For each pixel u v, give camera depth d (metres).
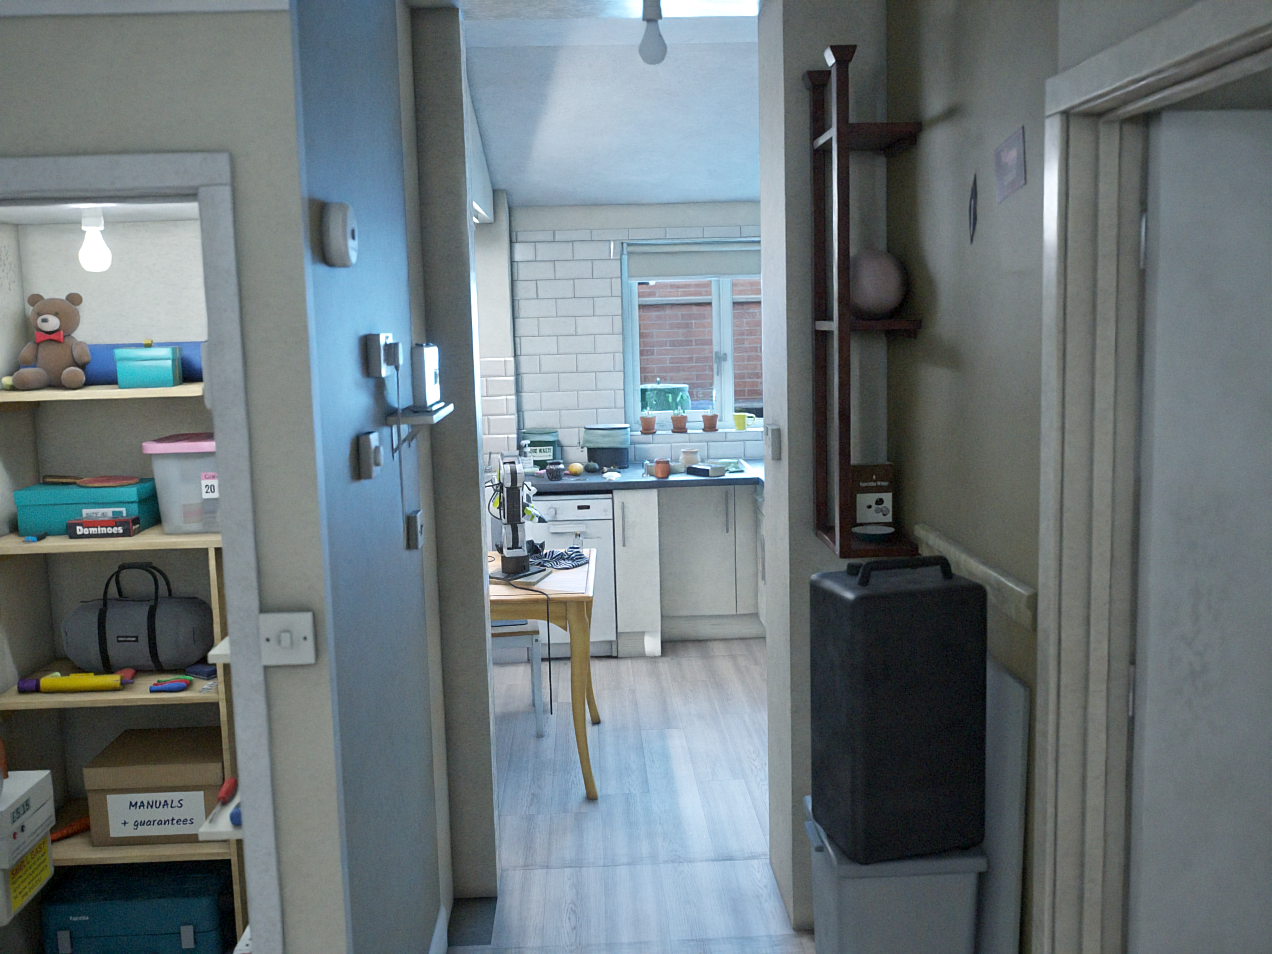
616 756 4.698
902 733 2.242
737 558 6.226
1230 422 1.962
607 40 4.575
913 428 2.912
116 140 1.869
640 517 5.898
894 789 2.251
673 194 6.278
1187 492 1.968
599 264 6.427
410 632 2.894
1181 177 1.902
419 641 3.040
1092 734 2.045
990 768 2.369
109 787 3.127
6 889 2.756
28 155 1.866
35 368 3.041
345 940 2.047
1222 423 1.960
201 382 3.236
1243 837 2.056
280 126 1.877
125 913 3.145
